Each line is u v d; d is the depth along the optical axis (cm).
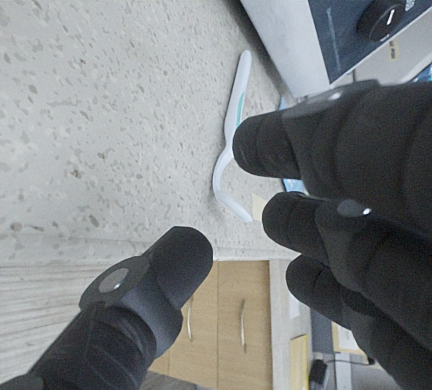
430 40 47.1
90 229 9.5
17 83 7.9
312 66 28.7
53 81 8.8
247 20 26.3
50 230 8.3
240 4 25.0
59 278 99.2
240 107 20.2
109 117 10.7
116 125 10.9
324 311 7.3
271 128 5.5
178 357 103.4
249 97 24.8
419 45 47.9
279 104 34.1
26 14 8.3
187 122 15.5
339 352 112.9
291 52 26.6
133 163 11.6
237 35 23.6
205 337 99.2
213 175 17.2
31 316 90.1
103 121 10.4
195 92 16.6
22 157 7.8
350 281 5.7
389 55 50.0
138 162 11.8
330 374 130.7
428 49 47.0
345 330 113.3
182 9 16.1
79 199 9.2
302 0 21.1
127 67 11.8
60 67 9.1
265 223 7.5
